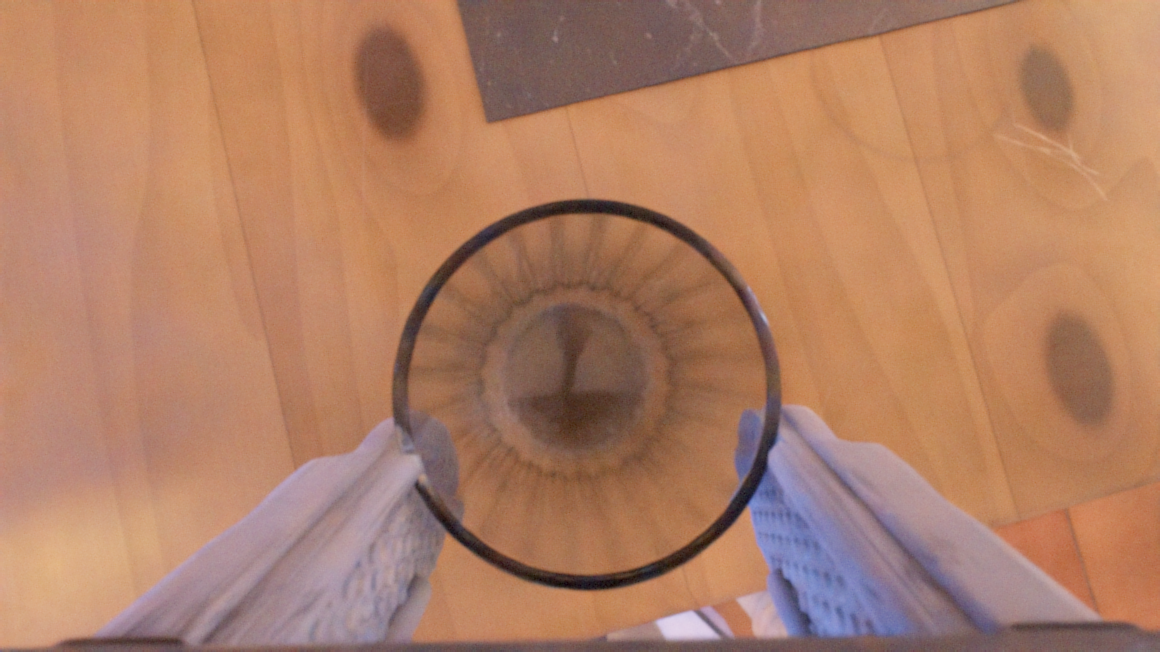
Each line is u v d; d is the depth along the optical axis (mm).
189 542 191
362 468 91
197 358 195
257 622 57
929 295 206
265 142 201
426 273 200
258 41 203
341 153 202
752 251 205
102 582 190
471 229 202
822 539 73
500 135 204
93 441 192
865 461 85
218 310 197
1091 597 965
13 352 193
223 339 196
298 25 204
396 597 92
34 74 200
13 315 194
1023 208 209
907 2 211
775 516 101
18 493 191
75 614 189
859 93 210
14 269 195
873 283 205
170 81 201
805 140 208
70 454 192
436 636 192
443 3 206
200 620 56
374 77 204
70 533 190
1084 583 965
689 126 207
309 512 77
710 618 793
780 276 204
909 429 202
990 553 62
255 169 200
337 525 75
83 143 199
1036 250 208
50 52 200
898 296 205
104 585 190
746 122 208
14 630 188
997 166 210
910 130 210
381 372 197
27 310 194
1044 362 206
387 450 99
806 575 87
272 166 201
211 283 197
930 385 204
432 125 203
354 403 196
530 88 204
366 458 94
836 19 210
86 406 193
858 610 70
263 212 199
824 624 81
